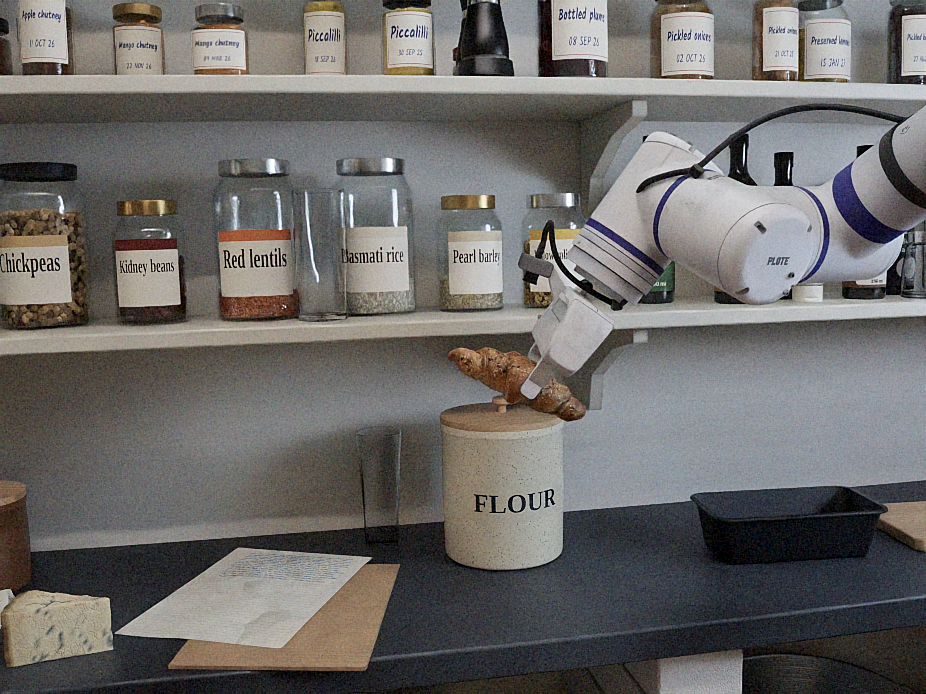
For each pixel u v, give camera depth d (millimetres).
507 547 1171
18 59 1217
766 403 1484
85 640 953
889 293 1368
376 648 961
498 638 979
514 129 1355
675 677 1040
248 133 1285
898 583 1096
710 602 1059
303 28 1202
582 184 1373
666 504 1456
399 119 1303
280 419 1340
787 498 1278
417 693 1429
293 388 1338
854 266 894
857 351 1504
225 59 1074
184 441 1317
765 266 812
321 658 931
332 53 1188
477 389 1390
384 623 1025
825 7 1347
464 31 1113
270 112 1199
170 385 1305
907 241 1307
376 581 1143
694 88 1140
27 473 1281
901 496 1459
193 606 1077
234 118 1245
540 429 1165
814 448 1510
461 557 1200
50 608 936
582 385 1421
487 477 1162
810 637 1033
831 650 1562
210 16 1123
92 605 953
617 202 933
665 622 1008
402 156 1329
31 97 1018
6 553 1116
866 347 1507
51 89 1001
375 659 940
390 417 1370
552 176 1374
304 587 1125
